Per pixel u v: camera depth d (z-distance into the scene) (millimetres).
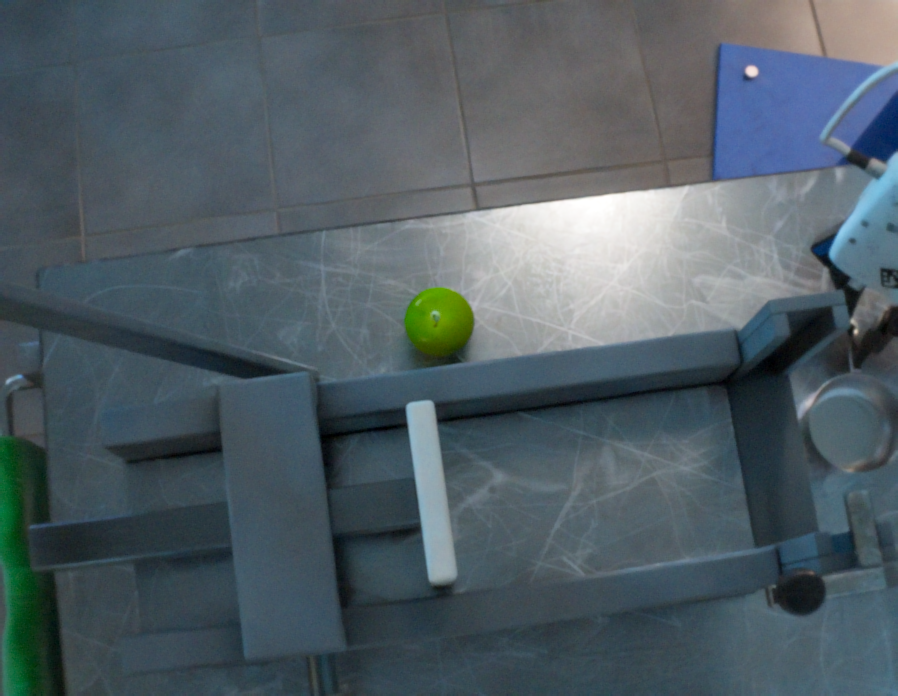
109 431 647
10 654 895
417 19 1919
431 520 590
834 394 876
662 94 1890
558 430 694
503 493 685
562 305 893
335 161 1860
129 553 618
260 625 594
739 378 694
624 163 1861
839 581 549
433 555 585
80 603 839
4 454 933
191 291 894
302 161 1860
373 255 902
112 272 898
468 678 829
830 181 918
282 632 594
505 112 1881
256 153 1863
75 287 895
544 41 1911
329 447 691
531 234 906
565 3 1928
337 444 691
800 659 832
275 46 1907
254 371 720
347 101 1884
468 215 909
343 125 1874
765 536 682
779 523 684
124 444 646
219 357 677
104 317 586
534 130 1874
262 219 1837
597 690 827
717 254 903
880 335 834
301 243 904
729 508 683
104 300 892
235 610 668
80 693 824
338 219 1837
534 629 837
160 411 649
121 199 1844
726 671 830
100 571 845
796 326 634
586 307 893
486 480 687
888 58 1910
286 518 607
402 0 1927
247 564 602
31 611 909
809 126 1865
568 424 694
